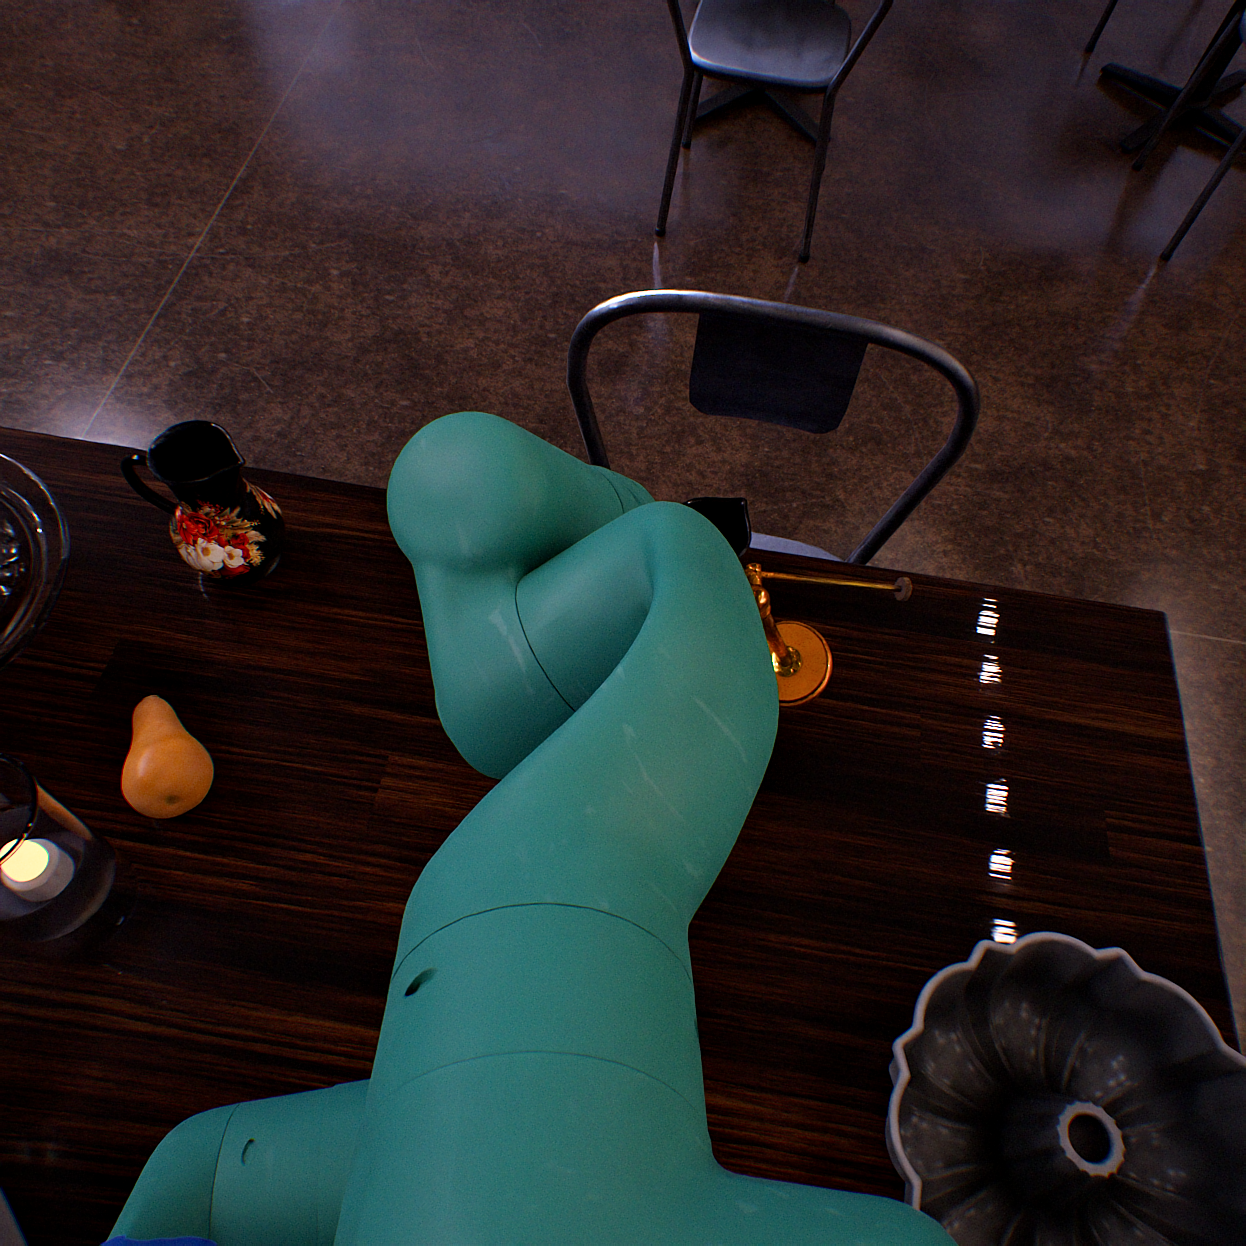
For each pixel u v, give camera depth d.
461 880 0.269
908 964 0.808
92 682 0.898
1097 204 2.875
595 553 0.388
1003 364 2.503
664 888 0.283
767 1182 0.227
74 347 2.346
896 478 2.285
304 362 2.366
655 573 0.346
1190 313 2.646
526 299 2.528
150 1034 0.749
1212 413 2.453
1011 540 2.208
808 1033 0.776
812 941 0.813
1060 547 2.205
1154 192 2.920
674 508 0.389
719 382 1.213
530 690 0.389
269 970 0.778
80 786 0.847
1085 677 0.962
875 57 3.220
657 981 0.251
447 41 3.121
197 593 0.953
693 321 2.523
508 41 3.142
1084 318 2.612
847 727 0.918
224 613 0.943
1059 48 3.308
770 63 2.339
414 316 2.471
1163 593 2.155
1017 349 2.535
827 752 0.903
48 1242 0.684
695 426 2.335
